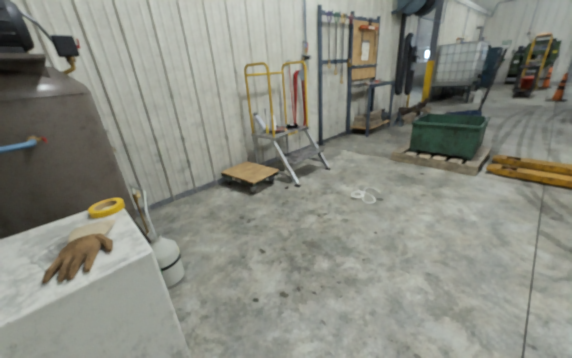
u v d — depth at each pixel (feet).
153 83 7.157
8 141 3.539
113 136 6.781
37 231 2.790
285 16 9.873
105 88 6.372
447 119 10.522
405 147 10.805
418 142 9.811
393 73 17.828
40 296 1.913
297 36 10.573
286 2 9.743
